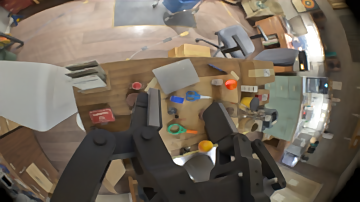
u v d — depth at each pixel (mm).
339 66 567
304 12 809
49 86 384
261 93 656
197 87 566
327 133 828
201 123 598
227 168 58
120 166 408
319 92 952
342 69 571
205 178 547
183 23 1379
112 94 455
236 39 865
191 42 1444
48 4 665
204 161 687
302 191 532
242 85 663
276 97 1646
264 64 577
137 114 63
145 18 1223
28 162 499
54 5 724
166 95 524
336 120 724
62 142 1053
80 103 414
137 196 1331
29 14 554
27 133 718
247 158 51
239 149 61
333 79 792
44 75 338
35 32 731
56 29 866
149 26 1256
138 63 473
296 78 1229
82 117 421
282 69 1509
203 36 1488
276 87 1636
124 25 1163
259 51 1904
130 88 463
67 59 1008
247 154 59
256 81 560
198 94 564
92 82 351
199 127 597
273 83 1667
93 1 947
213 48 1554
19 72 261
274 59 789
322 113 1042
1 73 193
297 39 1212
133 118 60
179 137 569
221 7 1542
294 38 1261
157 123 59
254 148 69
